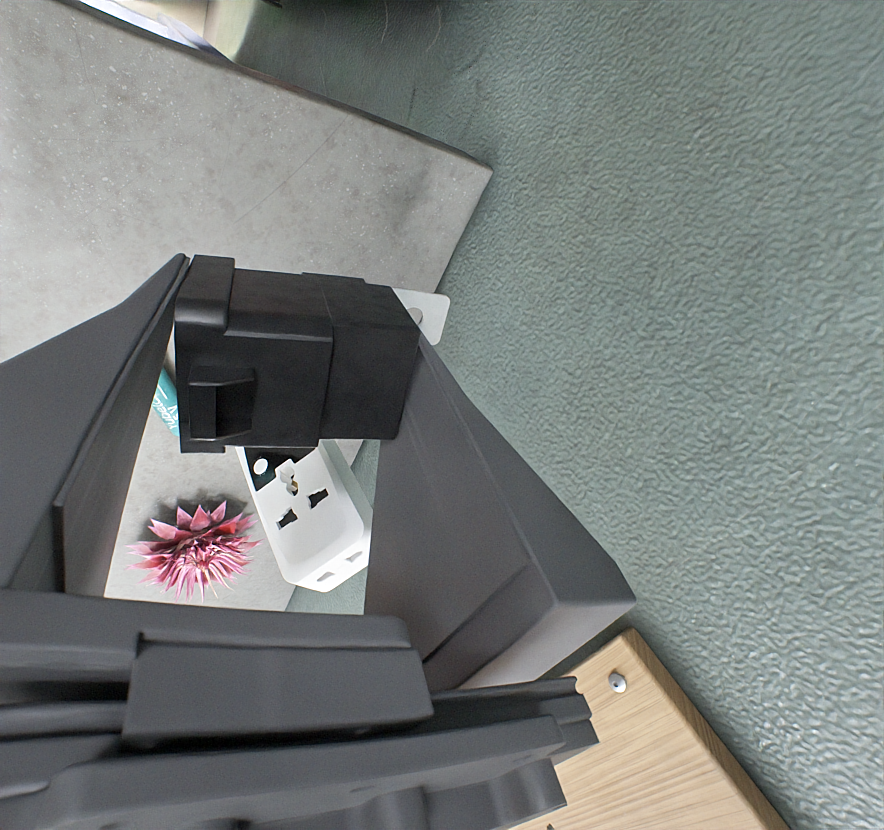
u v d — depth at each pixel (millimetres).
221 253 185
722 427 154
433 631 88
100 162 139
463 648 81
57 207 141
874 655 120
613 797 175
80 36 116
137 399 74
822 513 130
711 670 157
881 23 113
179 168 153
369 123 177
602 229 186
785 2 129
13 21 109
